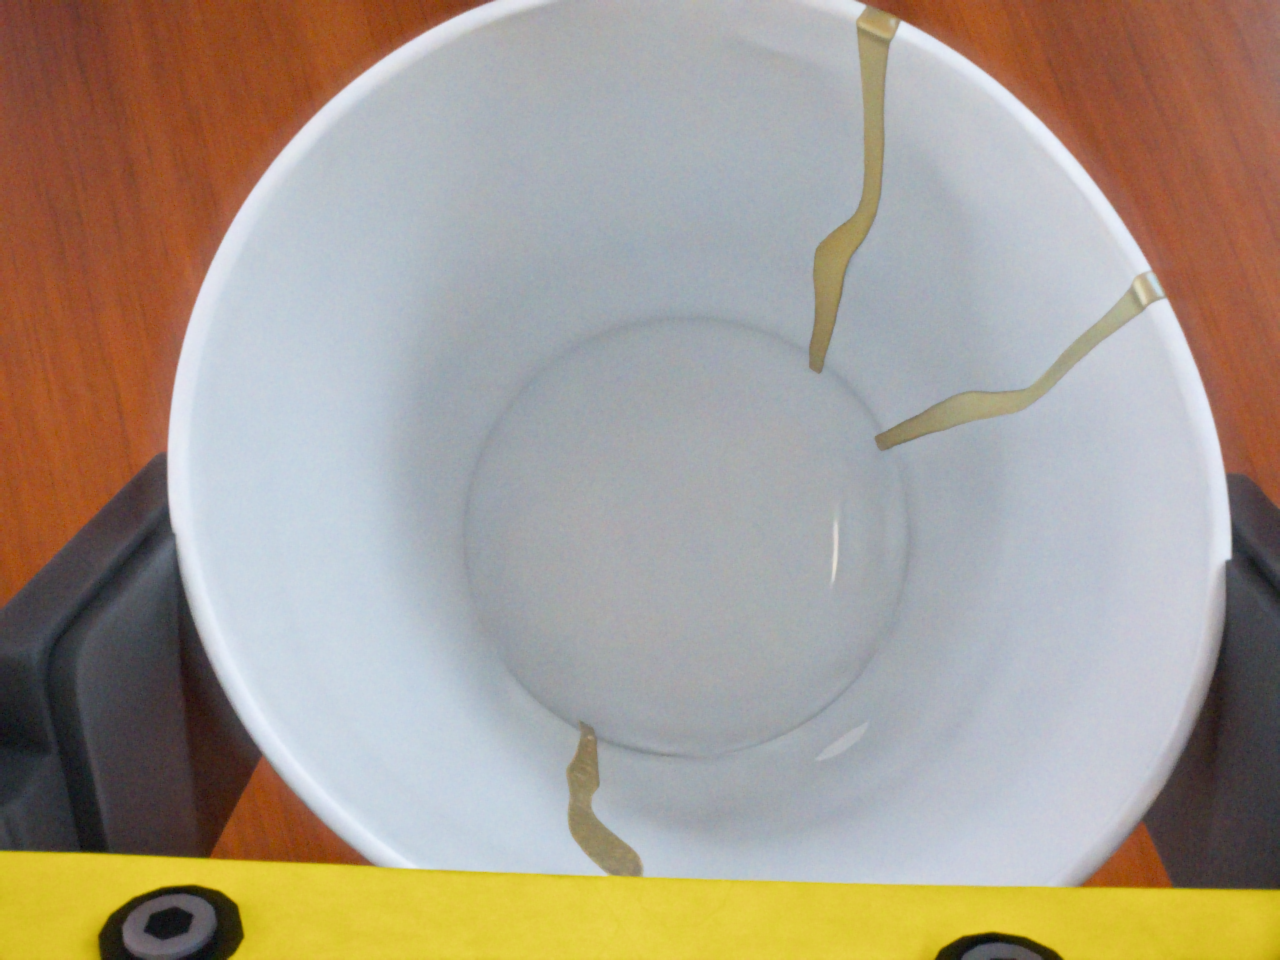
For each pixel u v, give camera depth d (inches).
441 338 6.28
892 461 7.10
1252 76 7.93
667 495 7.58
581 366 7.45
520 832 5.13
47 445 8.10
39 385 8.15
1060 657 4.87
